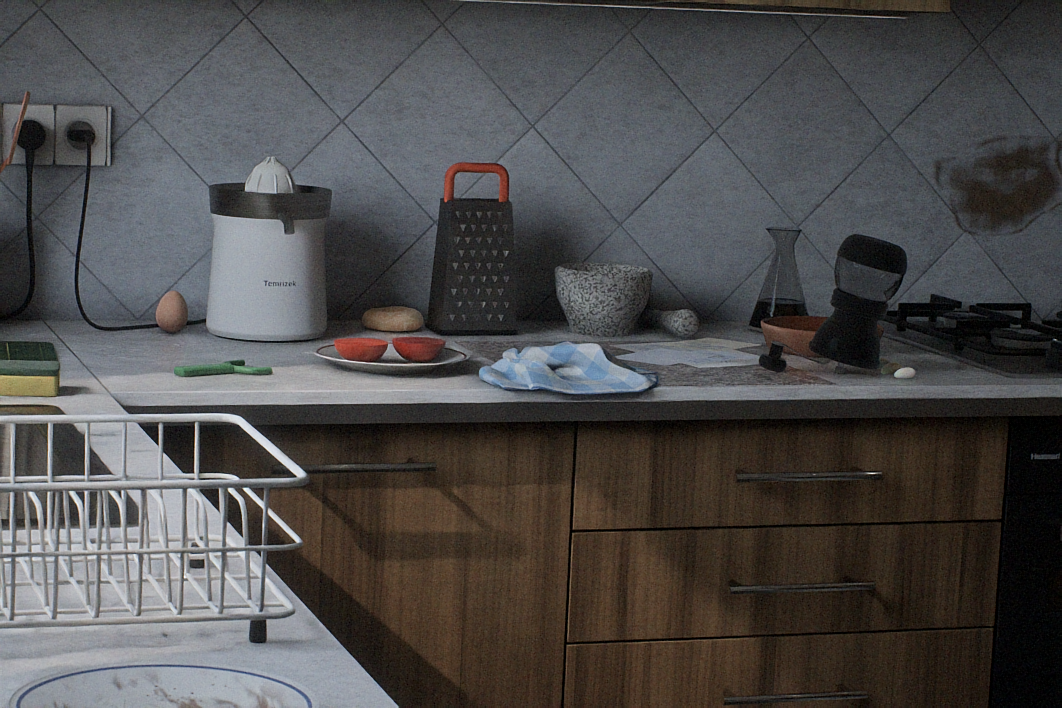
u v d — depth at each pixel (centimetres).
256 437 203.4
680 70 376.7
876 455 331.0
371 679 180.3
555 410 313.3
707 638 328.2
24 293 352.5
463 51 366.2
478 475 314.9
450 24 365.1
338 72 361.2
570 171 373.8
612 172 375.8
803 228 386.4
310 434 307.6
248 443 305.4
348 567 311.5
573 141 373.3
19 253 351.5
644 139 376.6
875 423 330.3
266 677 173.3
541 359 321.0
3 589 186.1
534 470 317.0
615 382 318.0
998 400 331.7
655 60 375.2
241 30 356.1
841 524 332.0
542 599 319.9
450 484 313.9
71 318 355.0
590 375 320.9
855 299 330.6
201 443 303.7
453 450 313.4
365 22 361.3
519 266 373.7
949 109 390.8
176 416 210.9
